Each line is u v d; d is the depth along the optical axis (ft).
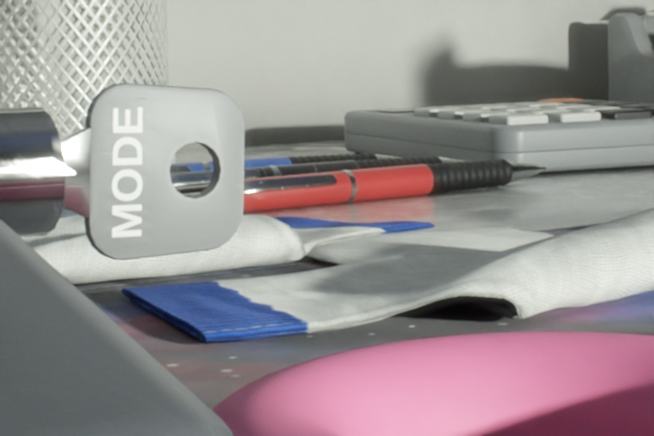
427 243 1.414
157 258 1.279
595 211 1.723
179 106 0.780
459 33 2.899
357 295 1.128
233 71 2.684
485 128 2.114
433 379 0.641
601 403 0.640
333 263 1.368
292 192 1.797
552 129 2.104
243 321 1.066
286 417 0.559
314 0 2.755
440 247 1.389
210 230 0.789
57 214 0.733
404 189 1.881
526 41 2.971
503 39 2.946
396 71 2.837
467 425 0.637
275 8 2.719
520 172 1.980
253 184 1.765
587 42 3.039
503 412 0.642
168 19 2.625
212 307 1.126
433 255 1.285
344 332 1.071
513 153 2.087
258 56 2.705
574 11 3.023
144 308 1.175
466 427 0.637
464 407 0.639
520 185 1.994
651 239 1.154
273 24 2.718
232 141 0.794
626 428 0.633
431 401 0.634
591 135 2.125
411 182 1.885
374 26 2.813
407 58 2.848
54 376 0.372
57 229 1.409
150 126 0.773
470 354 0.655
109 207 0.763
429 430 0.629
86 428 0.352
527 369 0.651
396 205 1.815
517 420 0.642
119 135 0.765
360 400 0.613
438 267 1.208
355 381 0.622
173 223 0.780
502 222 1.650
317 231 1.501
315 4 2.756
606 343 0.659
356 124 2.450
